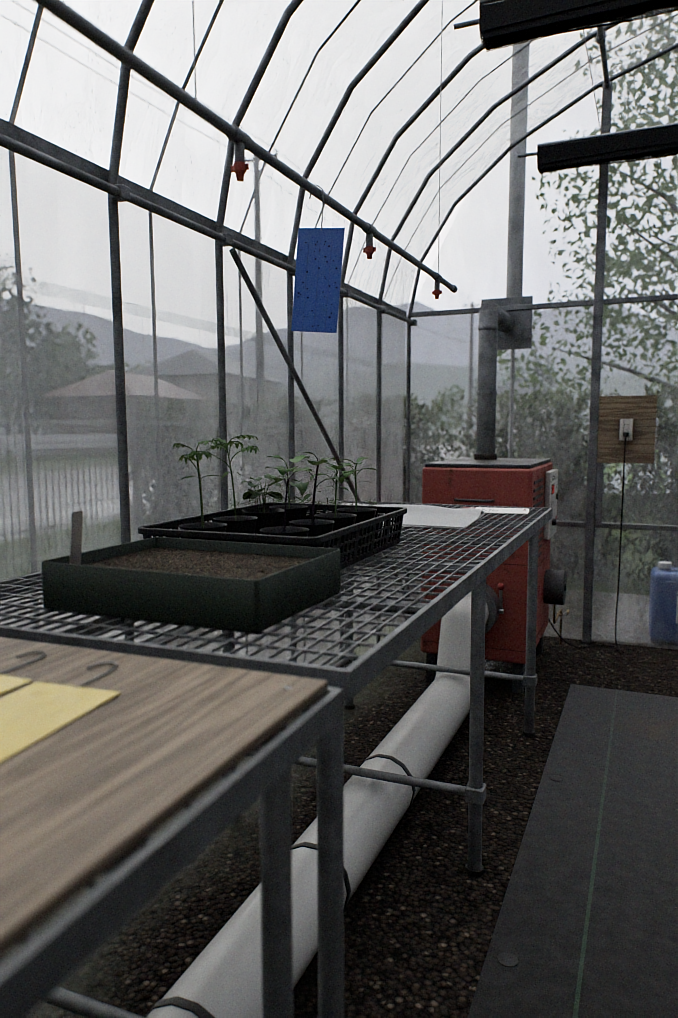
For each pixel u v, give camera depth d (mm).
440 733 2193
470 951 1462
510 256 3667
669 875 1706
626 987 1369
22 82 1473
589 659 3286
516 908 1588
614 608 4212
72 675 795
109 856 465
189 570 1104
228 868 1737
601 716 2634
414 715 2221
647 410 3322
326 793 879
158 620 1008
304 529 1367
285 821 750
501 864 1749
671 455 4552
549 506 3073
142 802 524
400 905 1601
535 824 1920
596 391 3408
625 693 2861
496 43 2212
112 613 1038
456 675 2581
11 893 424
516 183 3619
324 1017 912
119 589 1029
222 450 2146
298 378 2520
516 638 2829
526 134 3418
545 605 3260
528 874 1707
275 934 759
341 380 2936
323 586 1126
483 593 1635
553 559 5048
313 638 933
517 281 3668
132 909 469
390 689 2913
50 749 612
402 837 1863
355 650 3422
